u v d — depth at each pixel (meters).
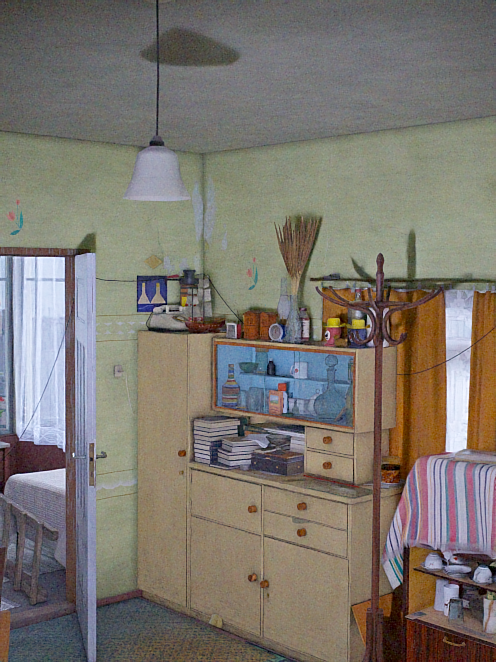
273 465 4.994
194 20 2.806
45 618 5.322
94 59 3.327
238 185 5.698
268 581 4.882
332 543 4.559
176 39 3.035
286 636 4.802
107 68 3.472
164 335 5.421
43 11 2.719
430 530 4.125
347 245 5.107
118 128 4.909
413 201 4.789
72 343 5.473
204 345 5.335
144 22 2.832
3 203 5.047
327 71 3.497
